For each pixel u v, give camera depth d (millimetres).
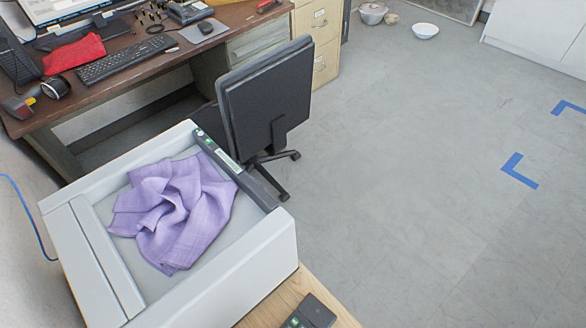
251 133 1240
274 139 1350
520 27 2380
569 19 2136
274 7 1646
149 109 2246
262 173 1773
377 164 1901
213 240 623
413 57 2588
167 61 1381
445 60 2540
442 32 2812
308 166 1919
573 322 1313
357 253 1556
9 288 564
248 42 1653
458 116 2126
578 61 2224
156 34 1538
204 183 687
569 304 1358
